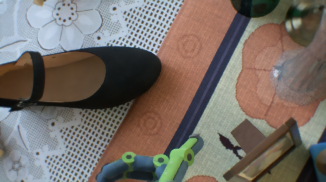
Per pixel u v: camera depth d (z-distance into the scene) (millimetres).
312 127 454
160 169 354
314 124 454
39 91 434
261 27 481
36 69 428
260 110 471
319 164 425
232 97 480
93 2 542
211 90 487
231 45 487
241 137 435
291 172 454
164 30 512
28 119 547
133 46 522
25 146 545
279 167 458
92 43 537
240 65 482
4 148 553
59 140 532
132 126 507
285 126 346
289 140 412
